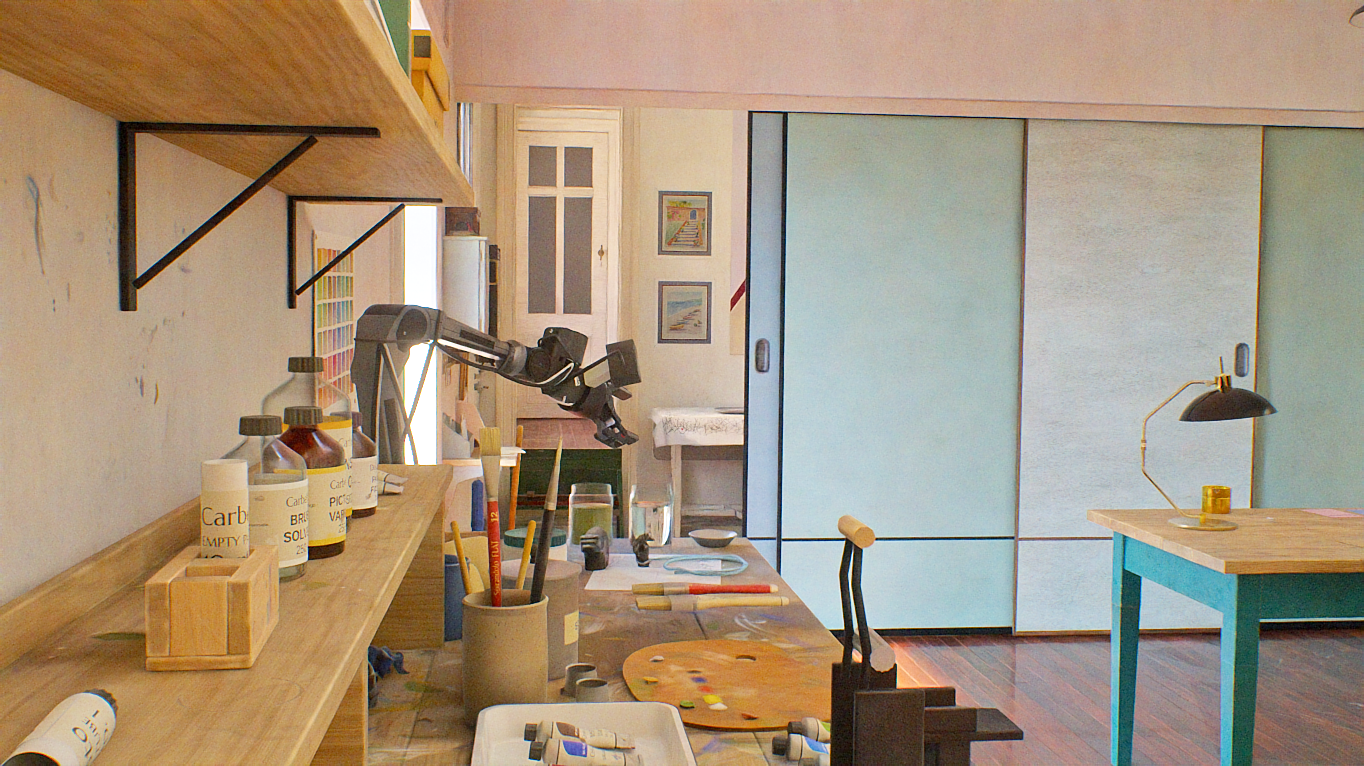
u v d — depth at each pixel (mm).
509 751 1291
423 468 1634
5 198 813
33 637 765
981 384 5363
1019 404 5352
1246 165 5404
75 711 564
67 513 924
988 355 5360
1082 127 5321
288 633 811
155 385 1131
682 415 6852
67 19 655
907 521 5360
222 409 1377
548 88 5058
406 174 1426
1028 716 4354
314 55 745
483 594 1413
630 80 5054
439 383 4101
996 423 5379
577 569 1570
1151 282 5386
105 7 627
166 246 1166
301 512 968
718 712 1413
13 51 741
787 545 5311
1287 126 5445
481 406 7339
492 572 1408
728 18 5082
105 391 1004
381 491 1395
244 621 729
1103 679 4801
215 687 695
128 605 880
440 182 1516
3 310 811
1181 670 4931
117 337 1032
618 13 5036
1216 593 3303
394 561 1042
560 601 1544
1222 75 5306
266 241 1594
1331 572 3164
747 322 5276
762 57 5103
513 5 4992
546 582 1533
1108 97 5260
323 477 1042
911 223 5298
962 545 5390
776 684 1520
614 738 1296
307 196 1725
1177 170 5373
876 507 5343
